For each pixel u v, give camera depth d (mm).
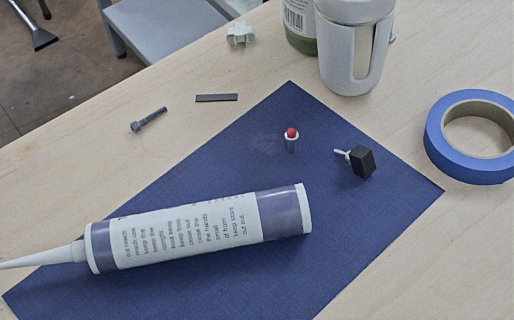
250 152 701
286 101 742
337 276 606
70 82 2286
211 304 598
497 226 630
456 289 593
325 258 619
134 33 2069
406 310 584
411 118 718
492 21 803
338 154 686
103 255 590
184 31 2059
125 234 592
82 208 674
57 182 696
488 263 607
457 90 738
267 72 775
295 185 618
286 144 705
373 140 700
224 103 749
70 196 684
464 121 710
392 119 719
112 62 2333
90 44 2398
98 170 703
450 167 657
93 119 748
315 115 727
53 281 623
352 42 659
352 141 701
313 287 601
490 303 583
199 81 773
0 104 2244
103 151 718
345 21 636
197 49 807
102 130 737
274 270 614
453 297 589
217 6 1320
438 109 690
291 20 754
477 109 704
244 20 833
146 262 603
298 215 600
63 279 623
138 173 697
